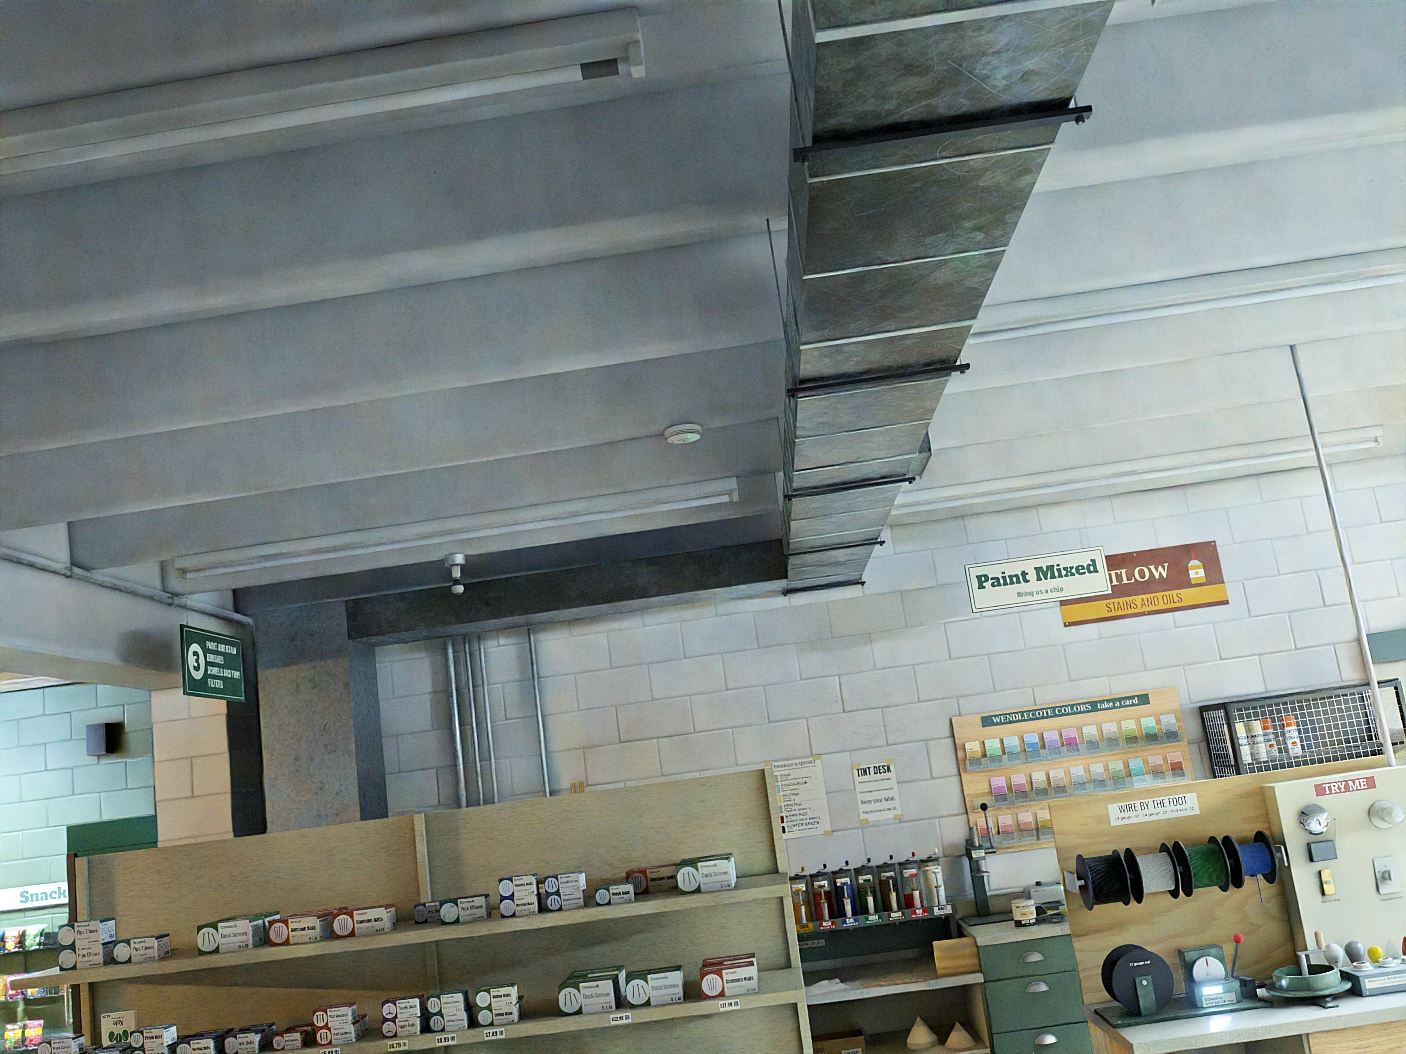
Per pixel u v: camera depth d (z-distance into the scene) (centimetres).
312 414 441.6
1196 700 655.3
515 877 375.9
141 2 195.8
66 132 199.6
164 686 640.5
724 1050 395.5
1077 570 624.3
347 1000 405.9
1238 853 391.8
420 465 439.4
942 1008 631.3
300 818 619.7
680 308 354.4
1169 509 676.2
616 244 352.3
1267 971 402.8
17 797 888.1
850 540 543.5
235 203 278.0
